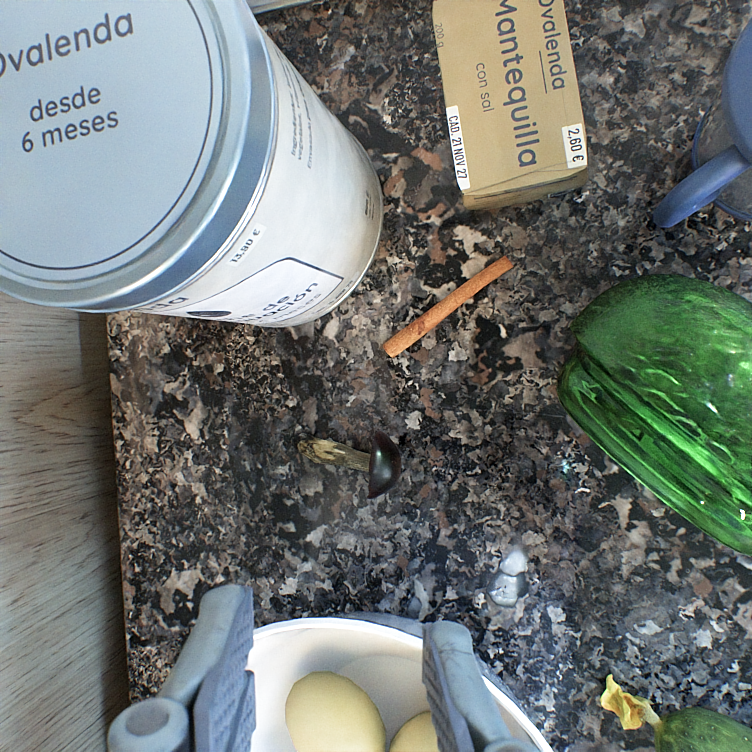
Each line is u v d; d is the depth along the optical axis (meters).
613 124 0.308
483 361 0.324
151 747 0.115
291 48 0.350
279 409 0.353
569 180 0.288
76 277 0.192
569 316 0.313
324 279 0.295
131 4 0.187
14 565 0.335
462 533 0.327
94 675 0.388
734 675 0.296
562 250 0.314
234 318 0.286
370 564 0.340
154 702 0.126
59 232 0.194
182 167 0.183
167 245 0.184
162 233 0.185
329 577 0.346
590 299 0.311
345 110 0.342
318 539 0.348
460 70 0.291
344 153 0.274
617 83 0.307
